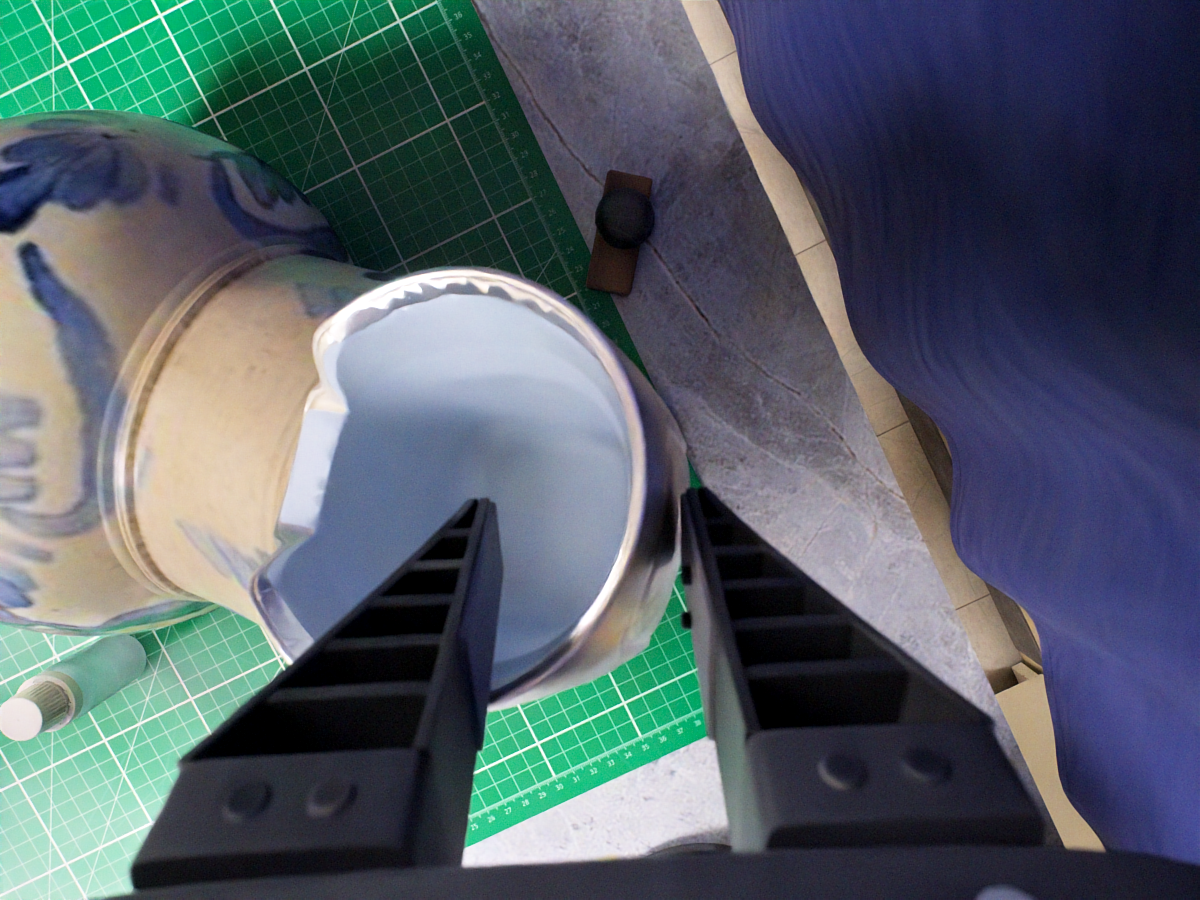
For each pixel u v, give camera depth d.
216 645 0.438
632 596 0.137
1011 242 0.246
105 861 0.451
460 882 0.073
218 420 0.232
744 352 0.424
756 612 0.124
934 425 1.210
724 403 0.427
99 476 0.244
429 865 0.092
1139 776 0.368
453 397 0.194
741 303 0.421
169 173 0.260
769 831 0.085
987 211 0.254
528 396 0.190
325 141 0.411
